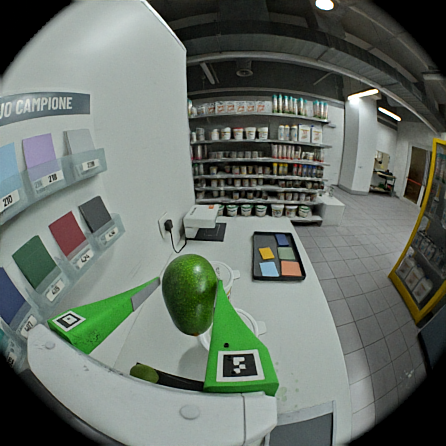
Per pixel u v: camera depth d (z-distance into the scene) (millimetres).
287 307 398
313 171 2121
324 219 2400
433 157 412
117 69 220
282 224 856
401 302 748
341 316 965
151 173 494
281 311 388
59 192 166
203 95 4071
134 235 412
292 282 485
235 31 1128
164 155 575
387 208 2960
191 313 126
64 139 156
